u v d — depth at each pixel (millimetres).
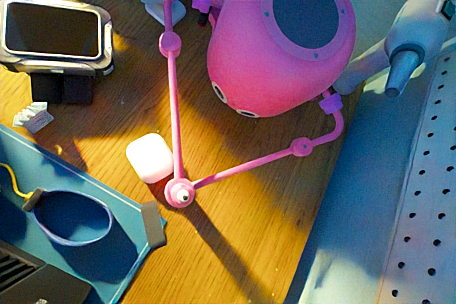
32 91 261
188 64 343
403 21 299
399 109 381
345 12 225
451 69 304
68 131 277
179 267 284
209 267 295
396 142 347
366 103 470
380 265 265
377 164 354
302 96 235
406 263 220
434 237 213
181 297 279
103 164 281
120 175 285
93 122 287
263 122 363
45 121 251
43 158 262
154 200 290
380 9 384
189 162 314
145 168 276
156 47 333
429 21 282
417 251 218
